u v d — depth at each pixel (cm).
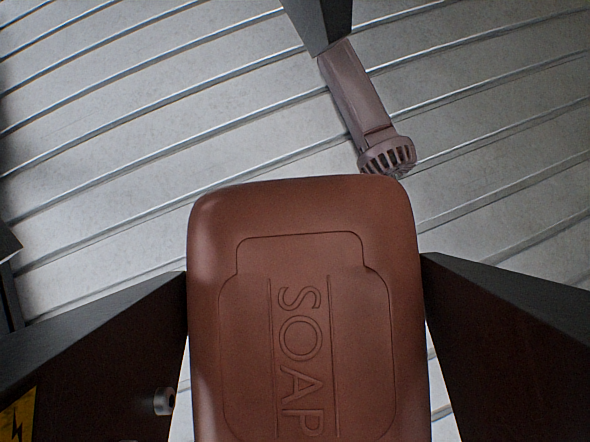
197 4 40.3
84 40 39.5
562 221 33.7
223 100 37.2
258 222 8.5
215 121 36.9
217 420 8.0
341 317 8.0
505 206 34.2
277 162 37.1
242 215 8.6
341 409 7.7
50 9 40.7
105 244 35.3
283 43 38.0
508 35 37.2
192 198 36.9
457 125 35.7
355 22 38.1
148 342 7.0
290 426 7.8
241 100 37.1
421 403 7.8
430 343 32.5
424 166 36.4
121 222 35.7
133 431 5.9
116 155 36.8
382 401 7.7
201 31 38.8
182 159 36.4
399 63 37.9
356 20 38.1
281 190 8.9
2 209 36.5
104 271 34.9
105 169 36.6
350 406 7.7
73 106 38.1
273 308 8.2
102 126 37.6
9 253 5.9
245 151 36.2
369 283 8.1
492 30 37.5
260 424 7.8
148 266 34.8
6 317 32.8
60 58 39.3
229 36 38.5
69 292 34.7
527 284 5.6
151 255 34.9
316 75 37.2
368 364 7.9
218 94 37.4
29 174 37.0
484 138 36.2
